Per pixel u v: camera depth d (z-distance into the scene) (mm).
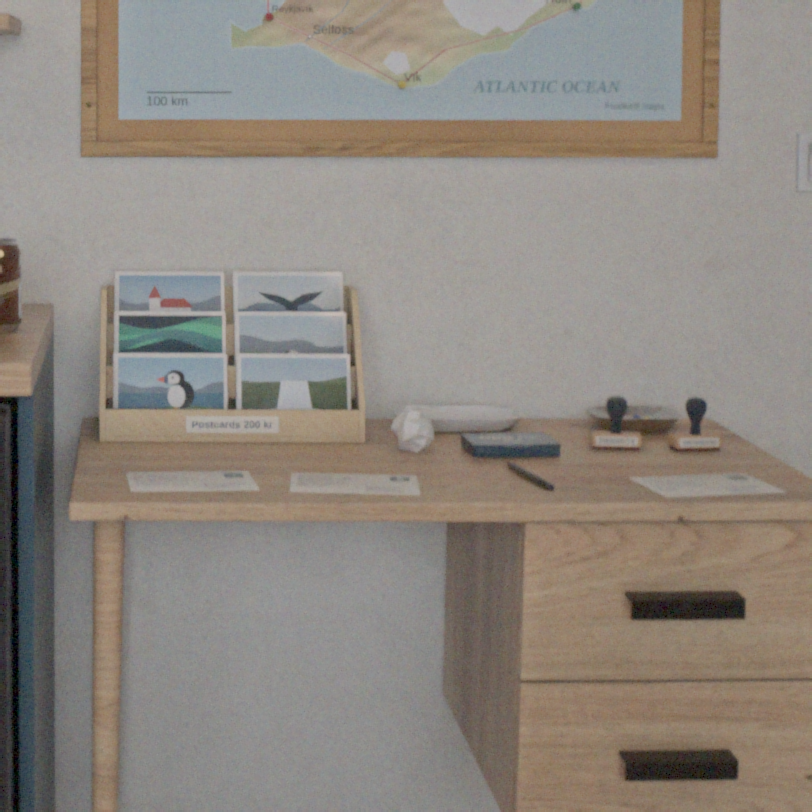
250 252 2561
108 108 2543
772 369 2547
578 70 2517
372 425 2494
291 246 2559
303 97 2532
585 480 2140
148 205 2562
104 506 2041
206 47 2532
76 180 2563
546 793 2056
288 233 2558
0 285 2249
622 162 2535
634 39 2512
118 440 2385
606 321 2551
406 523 2579
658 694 2045
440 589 2583
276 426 2376
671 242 2540
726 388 2551
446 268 2553
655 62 2513
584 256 2546
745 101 2524
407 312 2559
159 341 2462
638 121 2519
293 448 2339
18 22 2484
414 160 2545
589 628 2042
